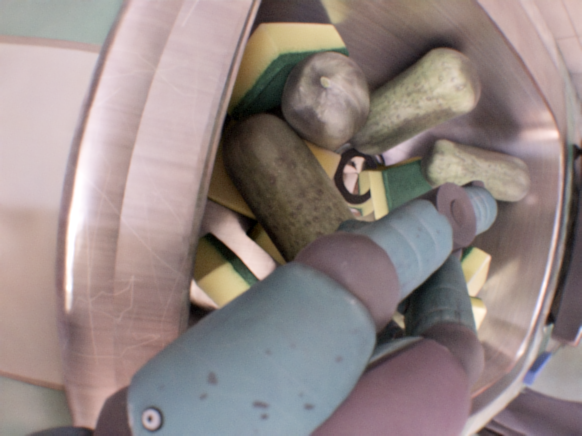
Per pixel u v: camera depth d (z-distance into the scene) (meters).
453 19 0.151
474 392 0.190
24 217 0.053
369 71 0.257
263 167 0.160
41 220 0.056
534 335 0.255
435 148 0.277
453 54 0.170
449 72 0.169
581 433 0.271
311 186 0.162
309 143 0.219
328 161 0.219
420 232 0.057
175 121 0.067
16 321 0.053
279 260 0.245
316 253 0.051
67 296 0.058
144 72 0.061
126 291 0.067
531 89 0.191
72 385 0.059
